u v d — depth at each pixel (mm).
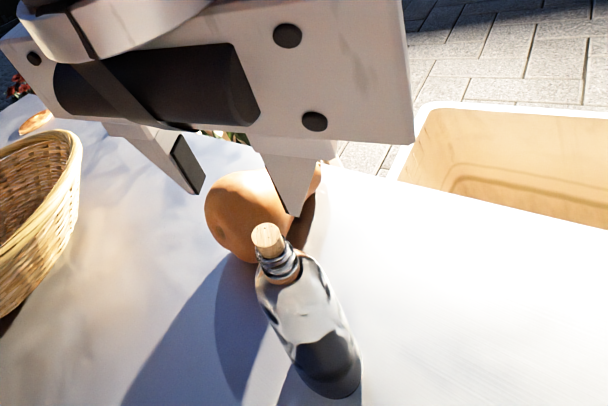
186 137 497
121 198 438
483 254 218
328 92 82
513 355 175
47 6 83
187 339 252
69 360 278
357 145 1028
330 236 272
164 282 303
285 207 142
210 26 86
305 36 76
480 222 234
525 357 173
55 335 305
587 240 202
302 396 197
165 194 406
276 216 259
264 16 77
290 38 76
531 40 1095
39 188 509
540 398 160
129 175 476
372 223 267
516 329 183
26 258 317
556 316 180
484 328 188
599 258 193
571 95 863
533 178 487
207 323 256
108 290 322
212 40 89
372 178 301
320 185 319
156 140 150
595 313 175
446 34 1314
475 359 180
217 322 253
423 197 267
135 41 81
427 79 1143
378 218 268
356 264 246
